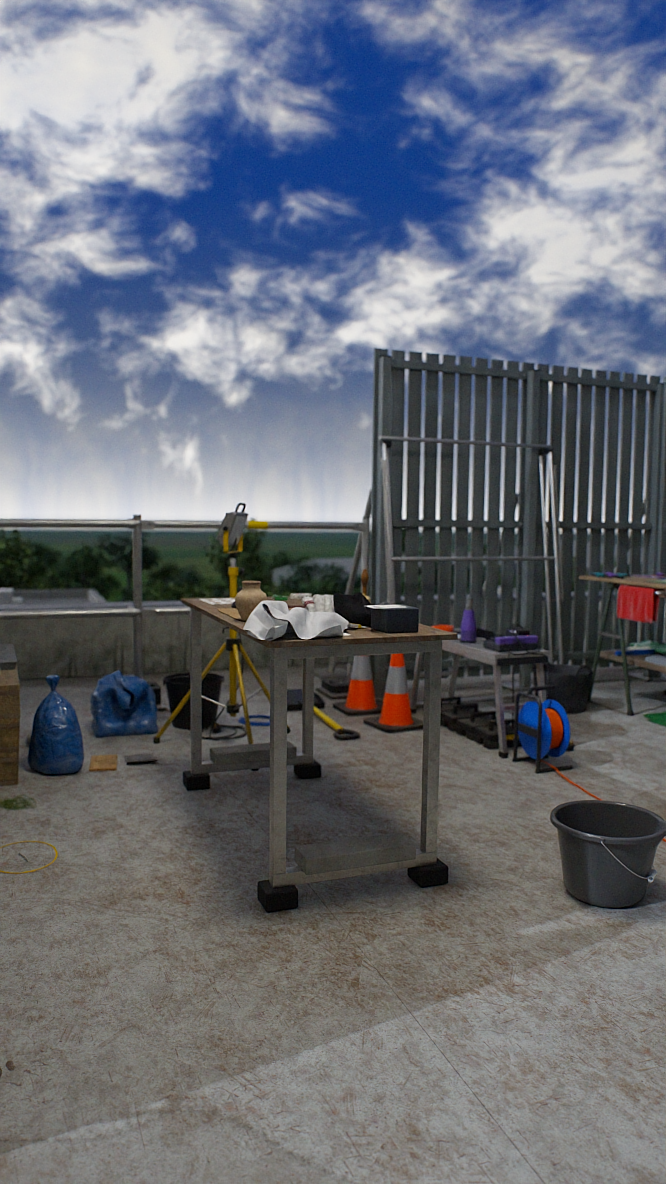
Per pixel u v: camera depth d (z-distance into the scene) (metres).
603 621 5.214
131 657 6.137
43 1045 1.795
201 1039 1.834
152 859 2.818
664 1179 1.430
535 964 2.170
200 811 3.291
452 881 2.678
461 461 5.501
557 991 2.042
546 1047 1.817
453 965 2.164
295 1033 1.863
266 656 6.507
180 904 2.491
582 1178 1.436
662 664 4.892
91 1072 1.710
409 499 5.389
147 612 4.790
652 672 6.136
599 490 5.912
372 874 2.726
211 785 3.614
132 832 3.056
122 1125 1.557
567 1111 1.610
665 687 5.864
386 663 5.402
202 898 2.533
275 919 2.407
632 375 5.936
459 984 2.073
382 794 3.528
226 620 2.835
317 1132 1.551
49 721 3.667
